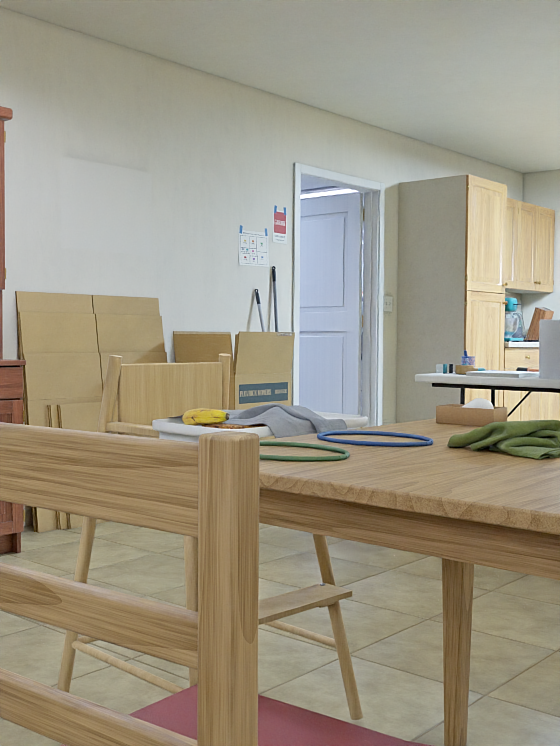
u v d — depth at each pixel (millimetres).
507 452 1495
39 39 4420
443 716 2247
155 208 5022
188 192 5209
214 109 5348
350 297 6800
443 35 4602
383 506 1153
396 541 1243
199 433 1853
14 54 4318
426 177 7164
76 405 4483
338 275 6878
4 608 808
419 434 1803
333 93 5717
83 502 740
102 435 727
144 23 4458
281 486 1265
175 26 4498
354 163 6426
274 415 1922
